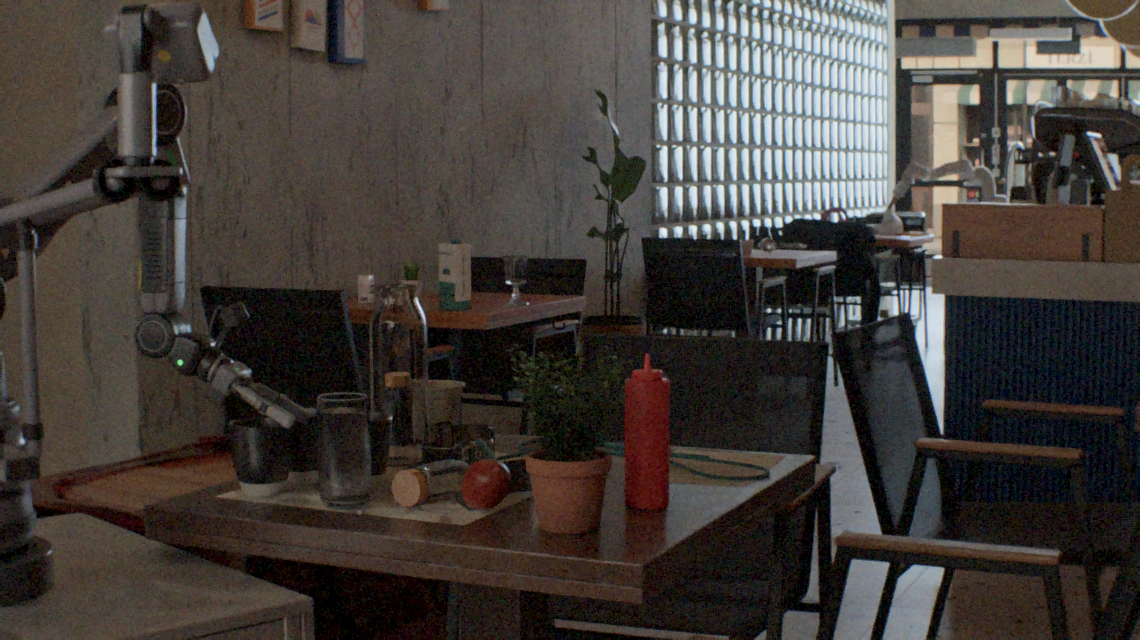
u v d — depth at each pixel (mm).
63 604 1684
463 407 5801
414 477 1921
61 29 4161
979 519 3235
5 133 4287
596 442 1795
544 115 6311
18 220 1441
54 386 4286
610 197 6931
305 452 2054
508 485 1879
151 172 1300
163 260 1929
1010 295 4474
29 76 4228
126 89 1300
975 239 4540
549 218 6389
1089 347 4395
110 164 1312
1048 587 2026
